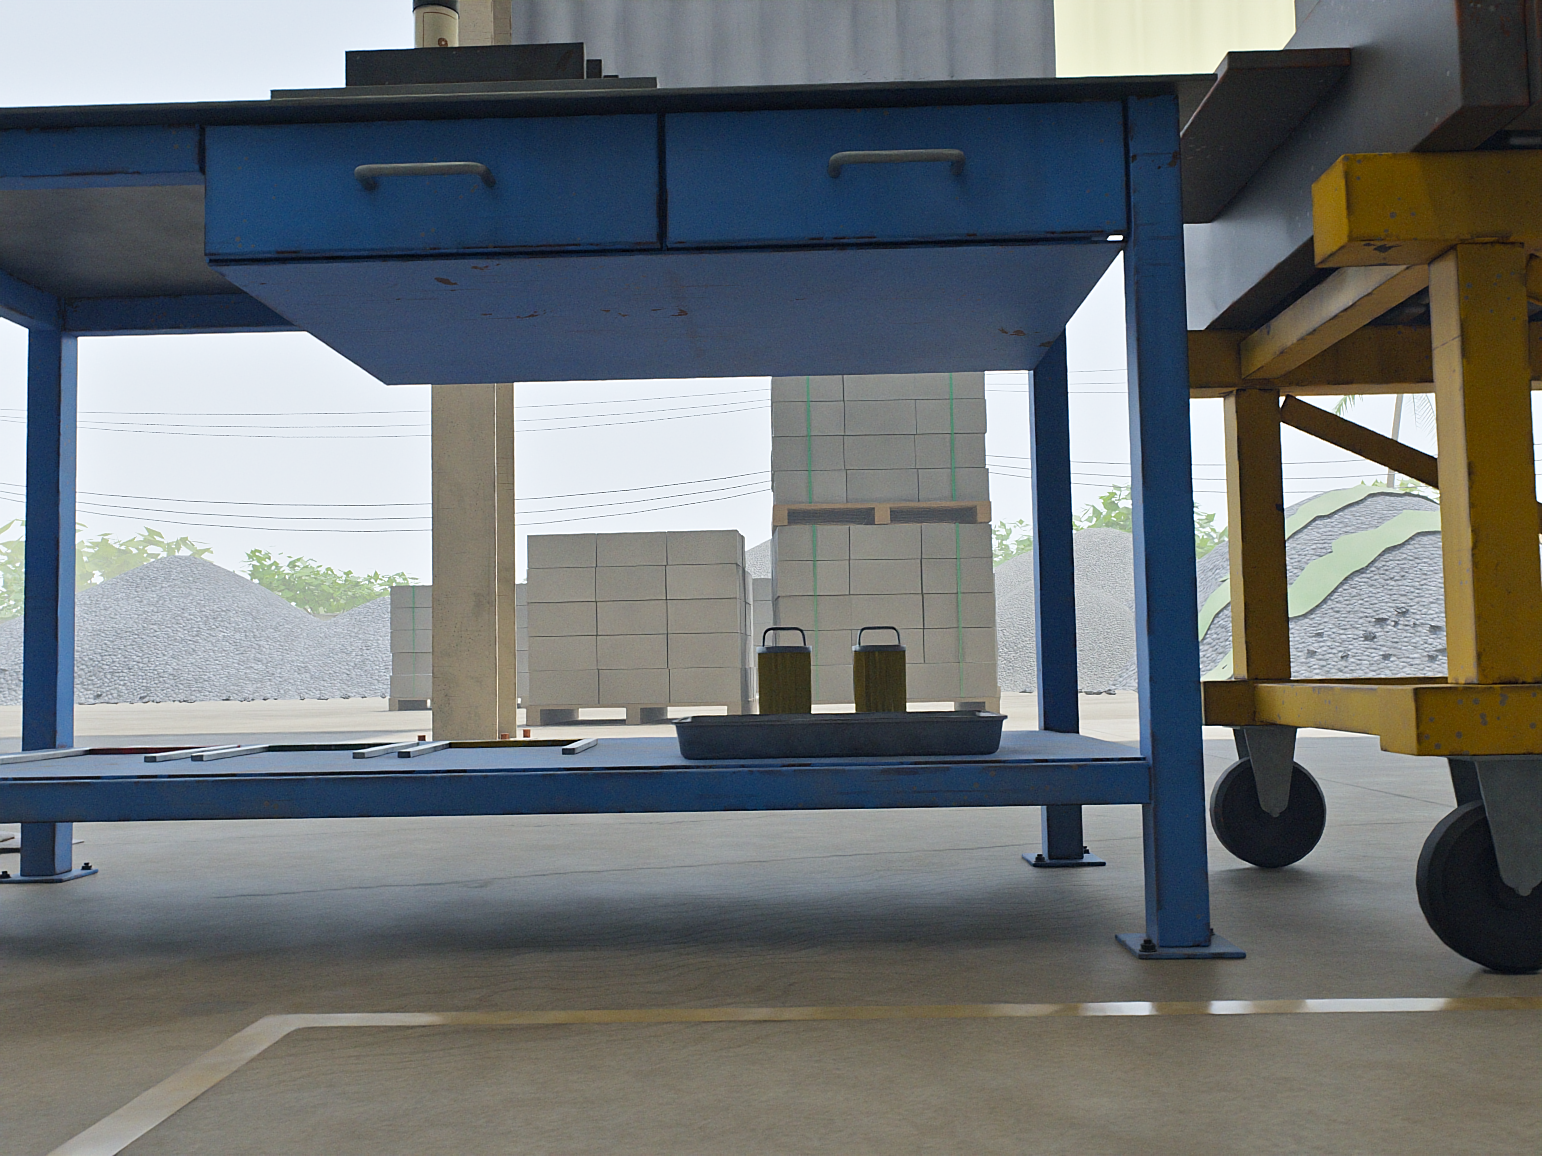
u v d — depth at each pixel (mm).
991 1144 800
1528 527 1212
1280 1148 784
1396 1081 904
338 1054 1018
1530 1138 792
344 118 1386
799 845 2181
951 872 1863
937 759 1369
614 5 5969
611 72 5932
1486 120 1157
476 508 5365
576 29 5975
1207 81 1338
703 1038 1043
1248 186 1671
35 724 1966
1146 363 1348
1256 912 1522
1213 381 1858
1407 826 2275
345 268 1411
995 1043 1014
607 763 1405
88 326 2004
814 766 1357
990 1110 861
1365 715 1464
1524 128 1176
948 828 2372
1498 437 1217
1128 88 1350
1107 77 1336
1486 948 1198
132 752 1774
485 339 1720
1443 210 1220
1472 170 1222
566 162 1374
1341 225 1232
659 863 2006
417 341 1723
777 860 2014
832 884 1779
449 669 5330
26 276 1901
